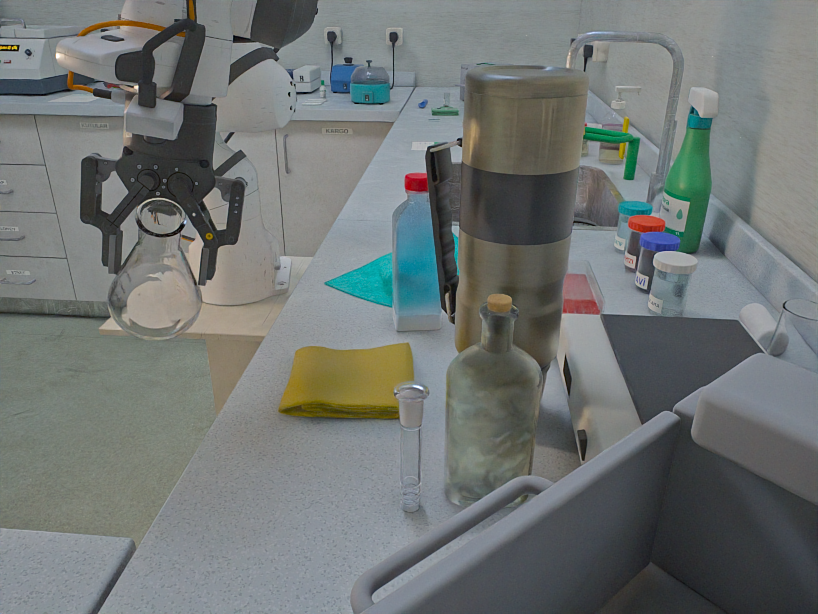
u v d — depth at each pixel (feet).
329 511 1.707
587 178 5.078
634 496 1.008
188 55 1.674
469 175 1.721
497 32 9.019
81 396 7.510
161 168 1.897
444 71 9.296
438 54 9.207
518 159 1.619
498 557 0.796
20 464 6.429
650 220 3.109
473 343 1.887
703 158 3.256
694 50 4.238
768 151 3.137
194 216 1.942
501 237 1.713
